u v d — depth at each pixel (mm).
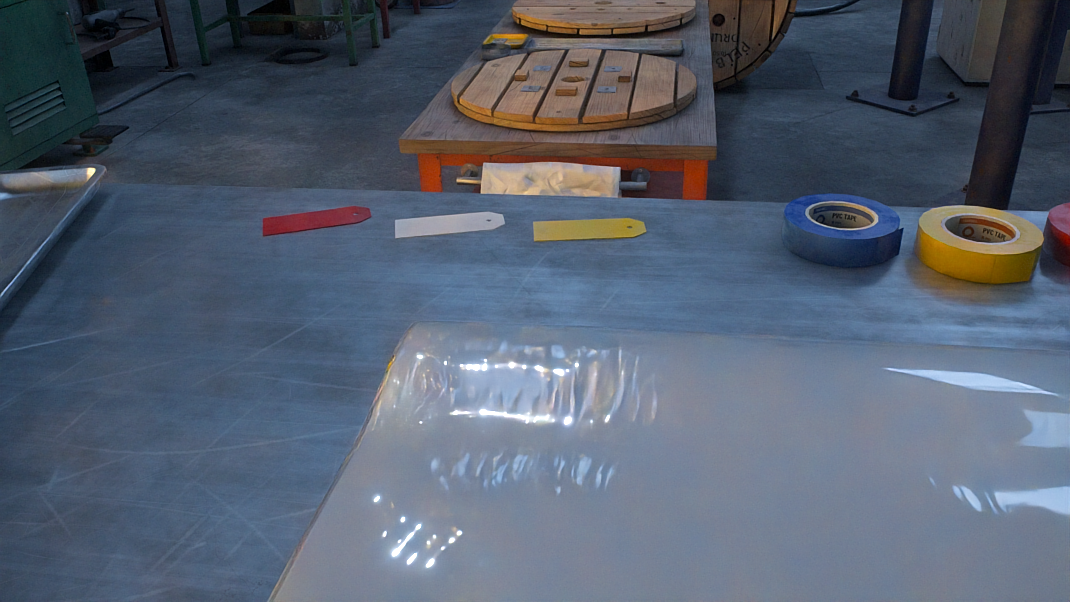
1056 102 3312
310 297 498
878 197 2622
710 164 2897
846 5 4775
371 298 494
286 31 4801
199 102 3719
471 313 476
